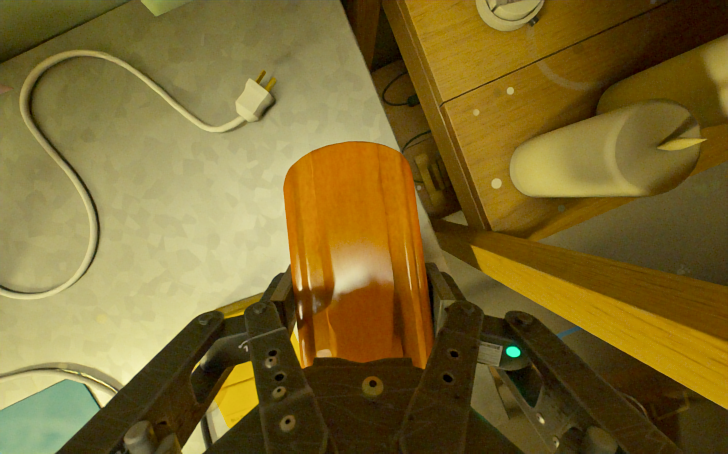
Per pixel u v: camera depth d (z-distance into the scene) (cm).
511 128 31.6
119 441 5.8
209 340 8.9
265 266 29.1
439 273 12.8
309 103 27.2
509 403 129.6
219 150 27.7
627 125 19.5
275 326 9.3
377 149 12.2
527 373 9.5
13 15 24.3
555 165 24.9
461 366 6.9
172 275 29.1
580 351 127.0
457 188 37.7
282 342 7.9
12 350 29.8
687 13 30.4
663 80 24.6
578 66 30.9
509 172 32.2
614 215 119.9
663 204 119.6
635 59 30.9
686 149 19.7
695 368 11.6
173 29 26.3
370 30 41.1
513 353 9.2
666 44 30.8
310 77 27.0
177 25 26.3
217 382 9.4
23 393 30.4
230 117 27.3
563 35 30.5
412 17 30.2
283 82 27.0
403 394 6.9
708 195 119.3
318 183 12.3
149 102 27.1
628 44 30.7
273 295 11.3
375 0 35.0
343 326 11.8
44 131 27.3
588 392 6.7
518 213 32.7
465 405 5.9
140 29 26.3
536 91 31.2
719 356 10.4
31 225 28.3
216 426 31.1
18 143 27.4
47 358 30.0
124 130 27.3
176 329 29.8
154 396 6.8
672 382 129.3
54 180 27.8
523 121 31.5
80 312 29.4
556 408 7.2
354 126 27.5
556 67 30.9
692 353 11.4
